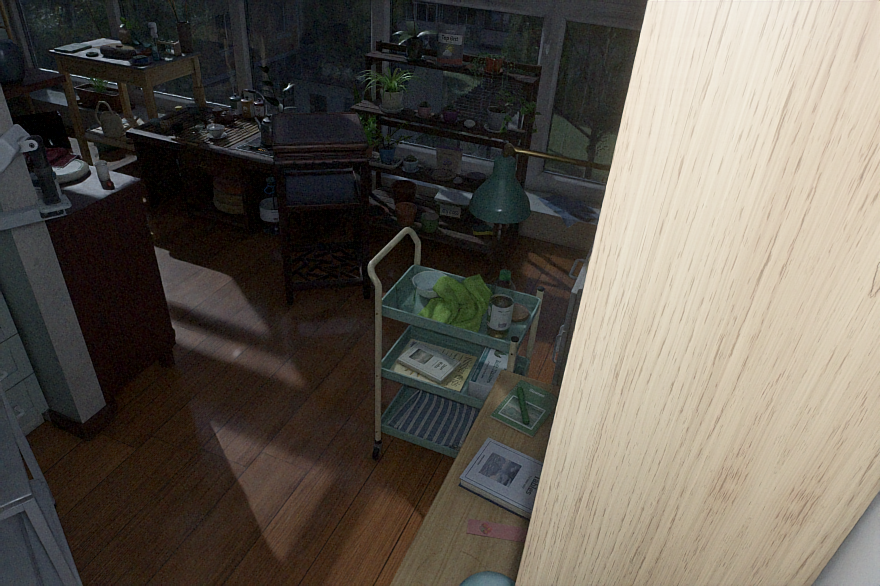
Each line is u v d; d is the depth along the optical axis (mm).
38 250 1845
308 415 2397
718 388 386
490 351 2070
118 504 2014
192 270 3192
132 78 3617
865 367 343
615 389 417
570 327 1948
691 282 358
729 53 292
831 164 299
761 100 297
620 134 331
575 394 432
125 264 2200
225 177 3380
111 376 2277
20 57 1674
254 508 2035
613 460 450
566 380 429
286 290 2930
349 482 2145
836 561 420
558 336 2273
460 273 3318
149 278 2329
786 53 283
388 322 2921
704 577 475
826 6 268
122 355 2302
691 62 300
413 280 1988
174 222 3602
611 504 473
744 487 417
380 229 3673
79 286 2039
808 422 374
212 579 1823
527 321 1924
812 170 303
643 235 354
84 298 2071
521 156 3263
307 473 2167
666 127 320
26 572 1542
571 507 492
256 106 3670
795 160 304
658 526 466
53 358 2034
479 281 1915
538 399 1631
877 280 317
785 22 277
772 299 344
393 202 3687
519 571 561
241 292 3055
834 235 315
